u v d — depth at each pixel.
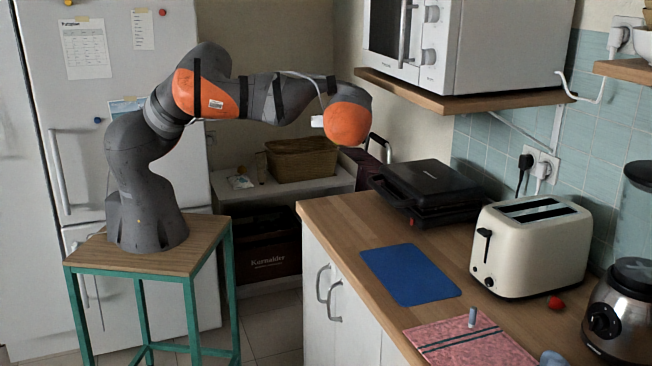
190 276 1.619
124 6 1.864
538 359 1.054
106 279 2.201
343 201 1.755
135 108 1.999
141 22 1.901
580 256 1.251
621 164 1.246
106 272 1.655
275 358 2.361
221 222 1.923
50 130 1.865
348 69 2.713
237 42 2.687
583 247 1.245
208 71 1.327
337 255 1.431
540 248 1.189
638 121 1.189
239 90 1.324
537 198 1.322
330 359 1.687
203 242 1.784
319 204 1.732
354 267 1.371
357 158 2.220
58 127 1.927
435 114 1.986
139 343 2.364
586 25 1.289
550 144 1.445
